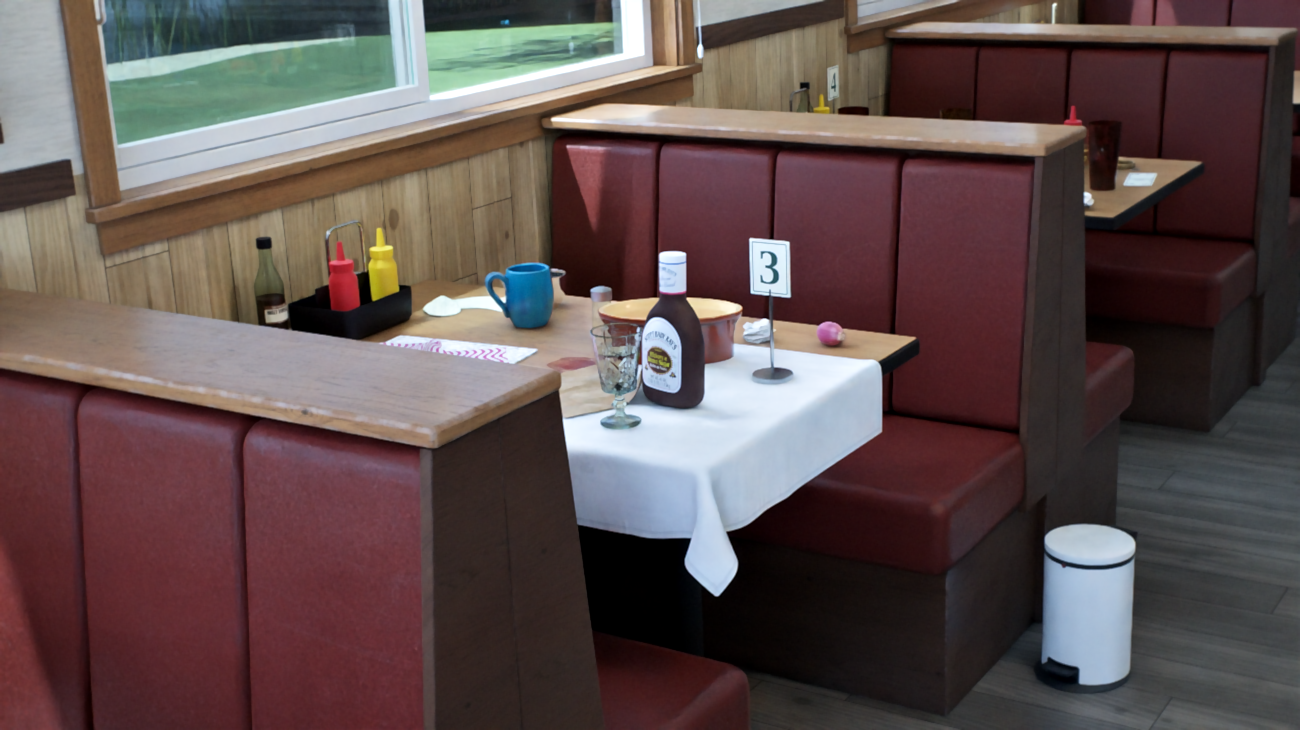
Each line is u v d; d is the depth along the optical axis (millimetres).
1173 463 4441
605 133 3831
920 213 3384
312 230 3269
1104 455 3859
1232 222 4809
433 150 3523
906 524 3072
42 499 2160
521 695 1965
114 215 2830
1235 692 3256
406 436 1784
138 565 2080
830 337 2937
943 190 3350
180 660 2066
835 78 4828
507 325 3182
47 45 2712
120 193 2853
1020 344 3317
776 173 3546
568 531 2006
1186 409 4669
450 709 1853
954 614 3181
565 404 2690
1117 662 3290
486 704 1908
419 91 3600
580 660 2062
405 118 3564
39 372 2094
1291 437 4589
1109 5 6675
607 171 3768
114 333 2183
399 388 1901
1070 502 3690
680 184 3672
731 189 3607
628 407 2680
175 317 2247
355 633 1898
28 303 2357
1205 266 4569
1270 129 4713
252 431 1949
